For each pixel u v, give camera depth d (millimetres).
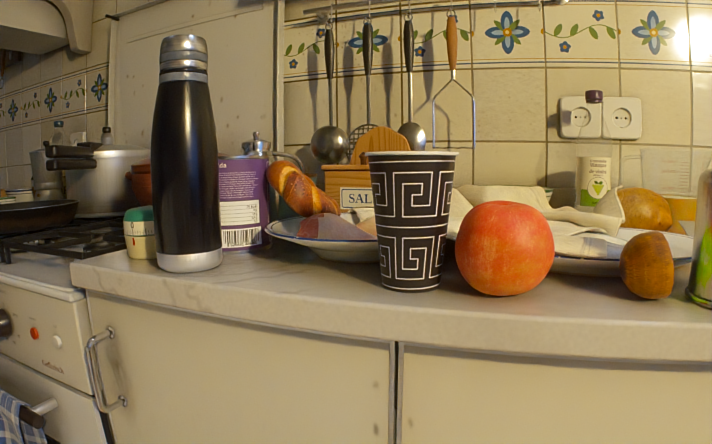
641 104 732
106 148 889
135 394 475
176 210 404
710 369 262
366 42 822
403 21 870
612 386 290
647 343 260
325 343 369
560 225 520
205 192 418
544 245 311
